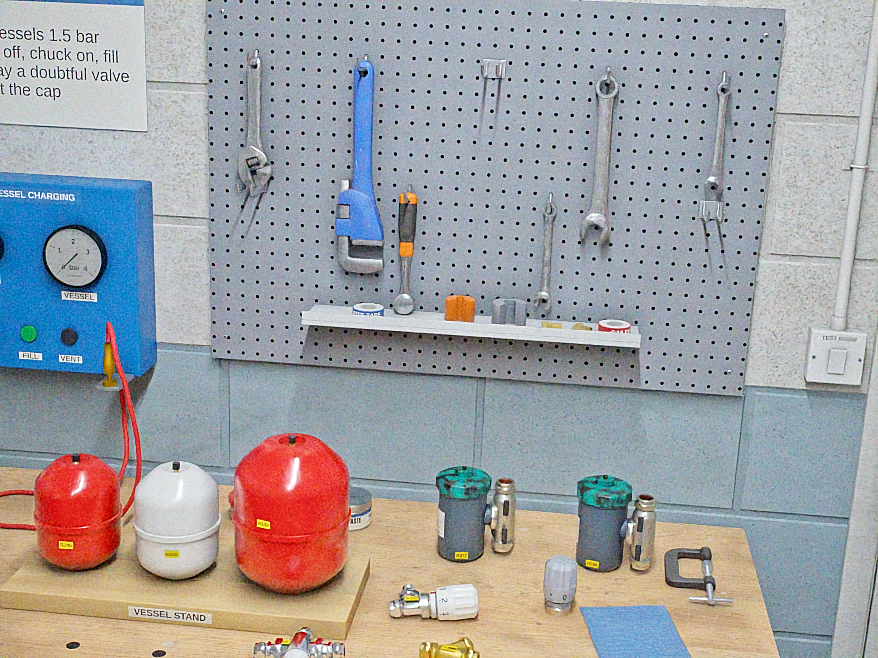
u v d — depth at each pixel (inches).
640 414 82.73
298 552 67.43
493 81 76.89
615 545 75.95
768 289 79.44
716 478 83.34
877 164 76.54
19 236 80.11
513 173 78.32
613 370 81.11
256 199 80.71
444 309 81.29
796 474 82.64
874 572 83.88
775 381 81.04
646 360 80.67
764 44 74.45
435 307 81.33
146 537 69.15
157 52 79.77
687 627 70.44
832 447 81.84
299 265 81.61
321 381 84.71
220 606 68.32
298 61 77.94
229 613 67.93
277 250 81.50
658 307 79.61
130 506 79.03
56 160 82.54
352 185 78.40
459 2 75.82
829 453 81.97
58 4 79.48
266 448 68.12
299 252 81.36
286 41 77.68
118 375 81.49
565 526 82.68
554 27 75.58
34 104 81.48
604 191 76.86
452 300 78.63
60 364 82.26
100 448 88.02
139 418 87.03
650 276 79.12
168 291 84.18
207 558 70.36
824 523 83.47
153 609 68.40
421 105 77.81
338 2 76.65
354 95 77.06
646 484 84.04
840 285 77.99
